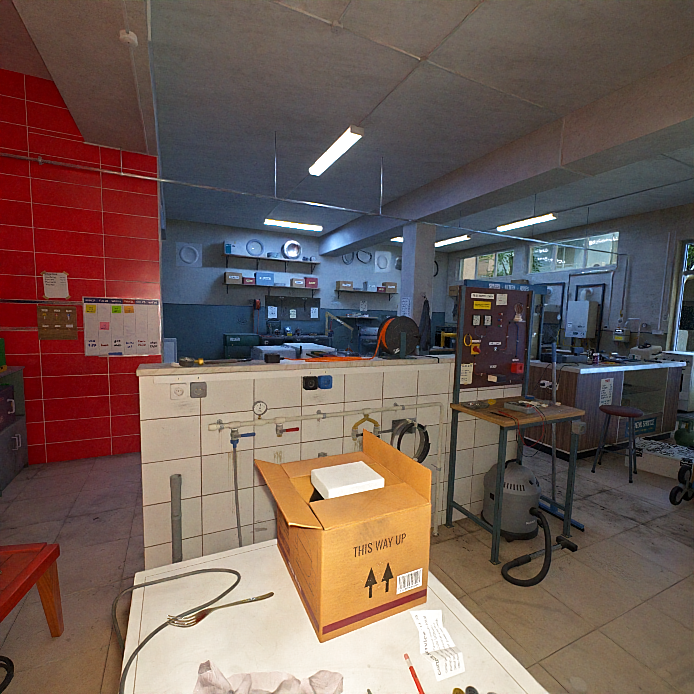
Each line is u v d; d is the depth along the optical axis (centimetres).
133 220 341.4
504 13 227.0
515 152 387.3
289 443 196.6
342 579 64.5
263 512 194.2
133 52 205.8
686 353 544.3
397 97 317.7
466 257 1034.8
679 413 534.2
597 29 237.5
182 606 71.2
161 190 444.9
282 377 191.2
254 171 494.7
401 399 225.2
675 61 263.8
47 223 314.7
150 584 76.0
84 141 319.9
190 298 797.4
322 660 60.9
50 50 205.9
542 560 216.2
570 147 334.1
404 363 222.4
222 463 182.4
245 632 65.9
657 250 617.7
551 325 790.8
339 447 210.0
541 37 245.6
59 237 319.2
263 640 64.4
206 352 822.8
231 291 832.6
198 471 177.8
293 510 64.9
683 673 148.9
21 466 307.5
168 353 779.7
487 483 238.8
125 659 60.3
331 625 64.4
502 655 62.8
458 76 287.7
